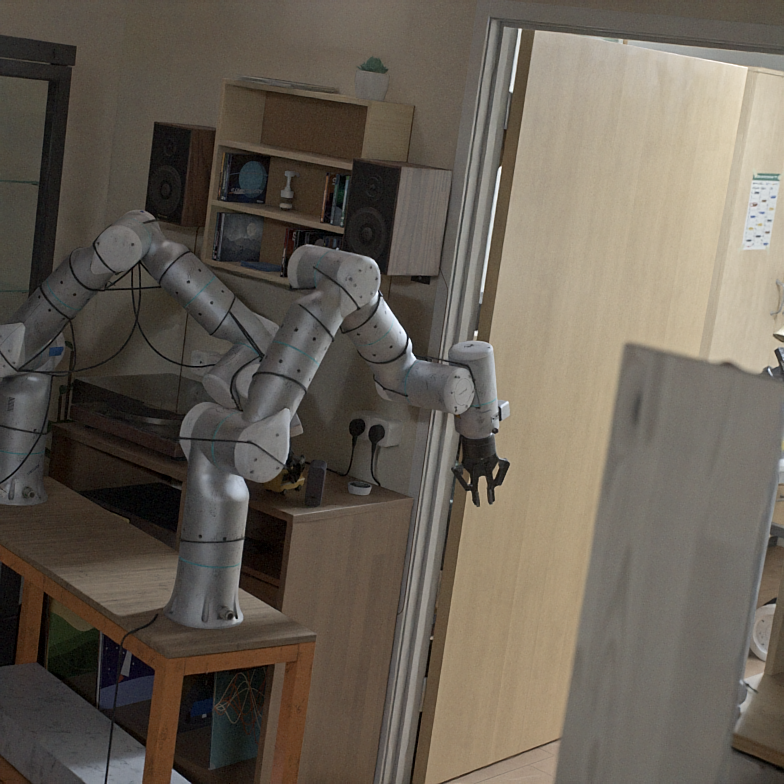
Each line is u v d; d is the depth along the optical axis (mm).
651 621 1659
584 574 4771
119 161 4893
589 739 1714
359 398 4317
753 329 6785
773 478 1573
